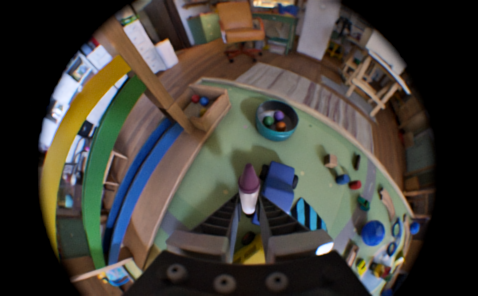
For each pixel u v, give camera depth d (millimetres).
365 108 776
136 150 930
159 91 113
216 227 60
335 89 878
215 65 1160
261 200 104
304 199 191
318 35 589
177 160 221
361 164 187
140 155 170
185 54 1559
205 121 202
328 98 840
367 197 164
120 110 76
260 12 535
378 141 656
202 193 215
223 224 70
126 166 904
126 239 187
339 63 1117
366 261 113
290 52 1187
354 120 748
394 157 559
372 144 656
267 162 216
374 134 683
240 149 228
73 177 309
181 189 221
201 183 220
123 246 182
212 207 206
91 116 645
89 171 60
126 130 1072
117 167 931
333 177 192
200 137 227
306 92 875
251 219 177
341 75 965
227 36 686
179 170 215
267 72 999
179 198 217
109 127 72
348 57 674
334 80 925
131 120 1110
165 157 227
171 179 212
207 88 208
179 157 222
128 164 905
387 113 716
